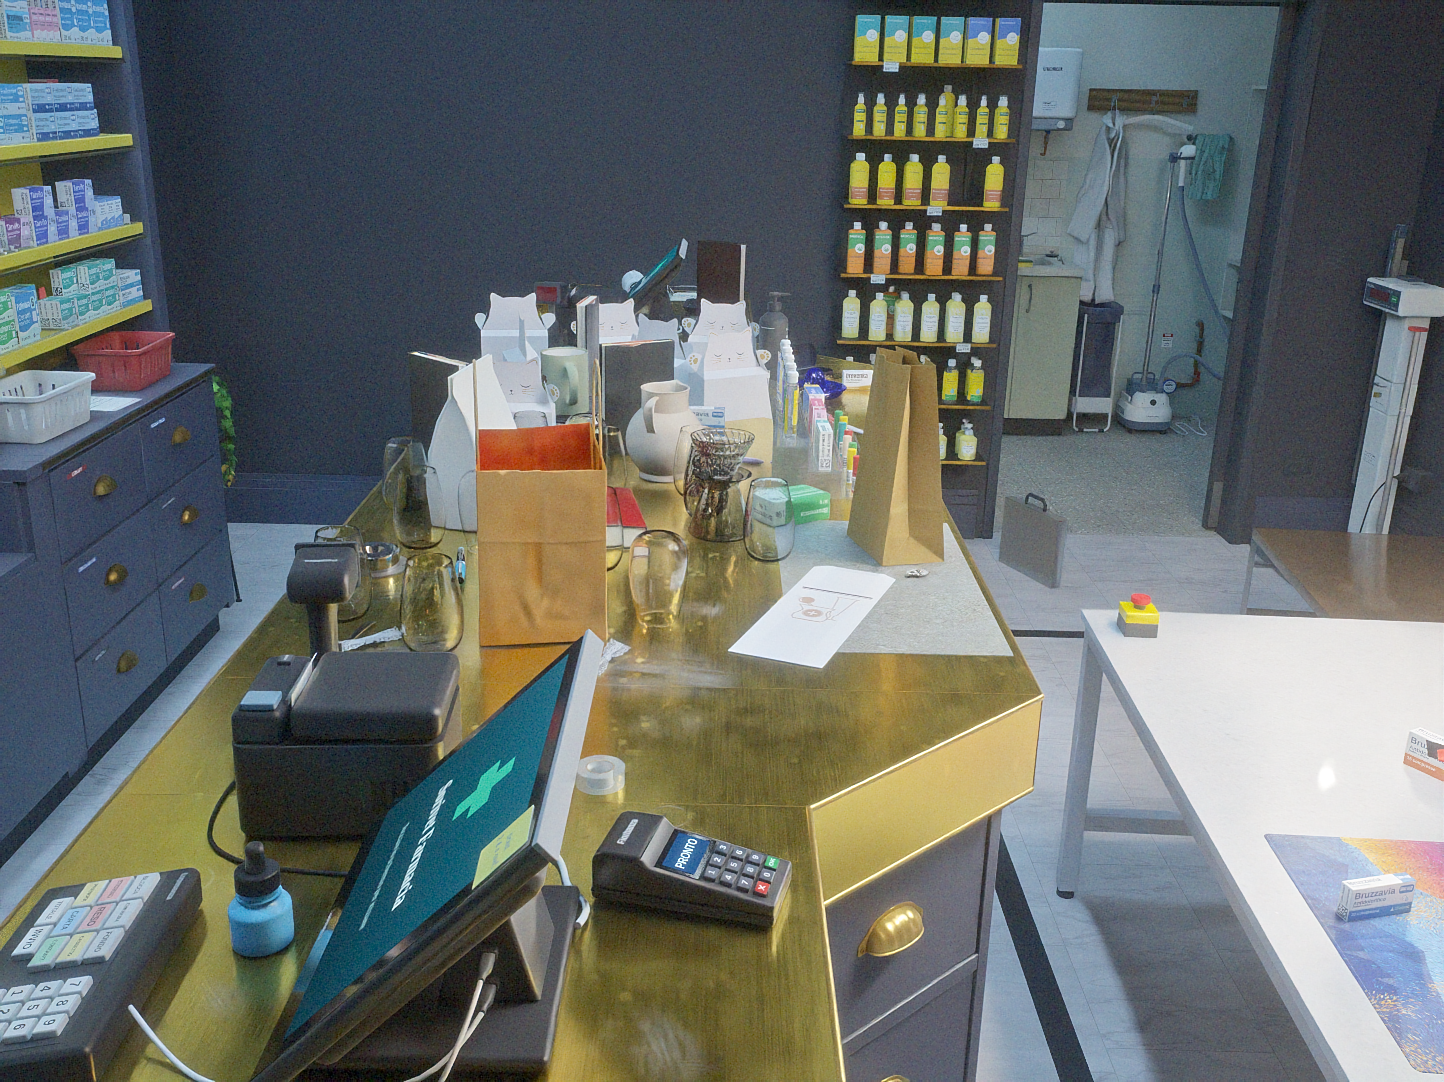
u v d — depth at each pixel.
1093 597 5.024
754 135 5.128
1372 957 1.813
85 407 3.509
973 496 5.574
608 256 5.273
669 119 5.110
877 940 1.576
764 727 1.548
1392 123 5.119
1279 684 2.633
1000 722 1.598
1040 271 6.966
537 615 1.744
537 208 5.214
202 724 1.524
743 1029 1.058
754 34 5.014
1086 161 7.352
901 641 1.793
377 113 5.103
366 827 1.296
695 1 4.978
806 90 5.077
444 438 2.140
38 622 3.206
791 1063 1.023
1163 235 7.095
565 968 1.104
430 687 1.307
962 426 5.353
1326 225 5.238
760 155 5.152
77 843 1.289
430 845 1.042
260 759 1.267
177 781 1.403
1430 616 3.709
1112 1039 2.704
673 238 5.251
